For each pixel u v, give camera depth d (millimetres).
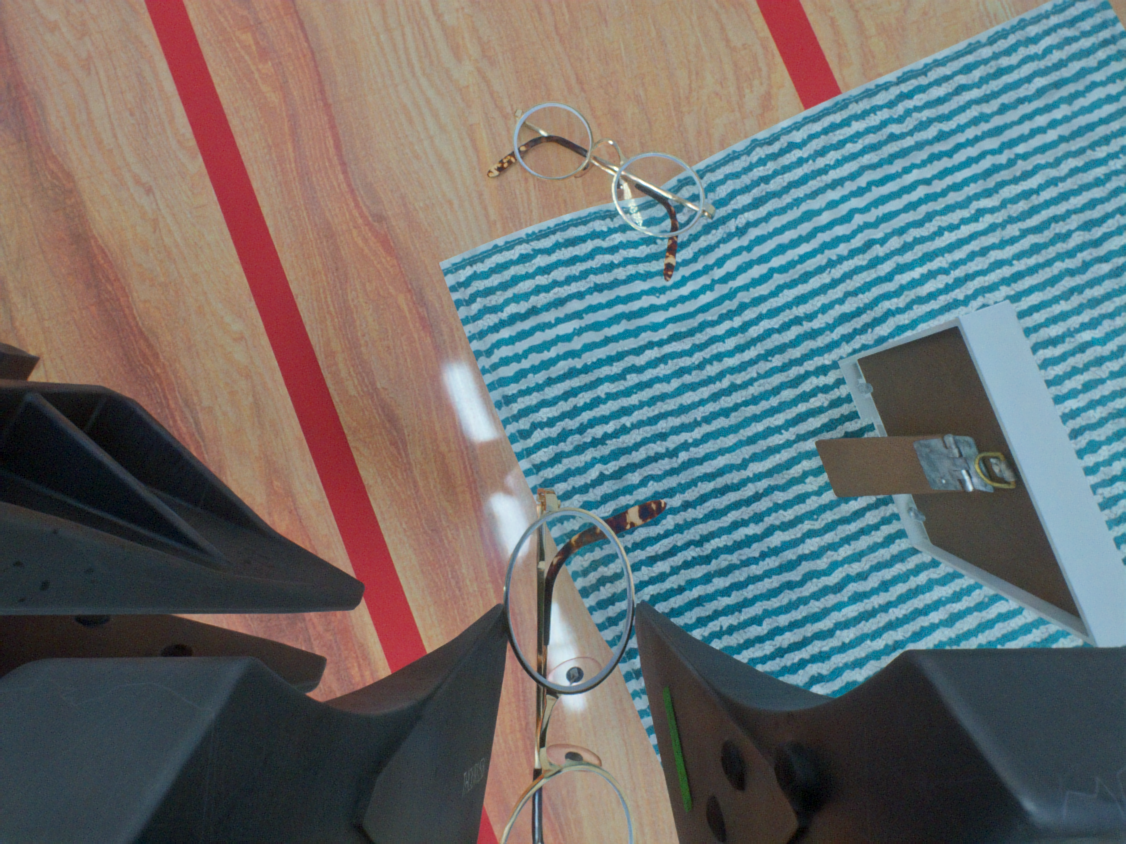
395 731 60
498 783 262
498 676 125
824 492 258
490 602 267
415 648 268
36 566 66
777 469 260
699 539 260
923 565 254
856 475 237
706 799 79
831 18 277
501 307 273
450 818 82
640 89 280
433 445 274
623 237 272
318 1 293
